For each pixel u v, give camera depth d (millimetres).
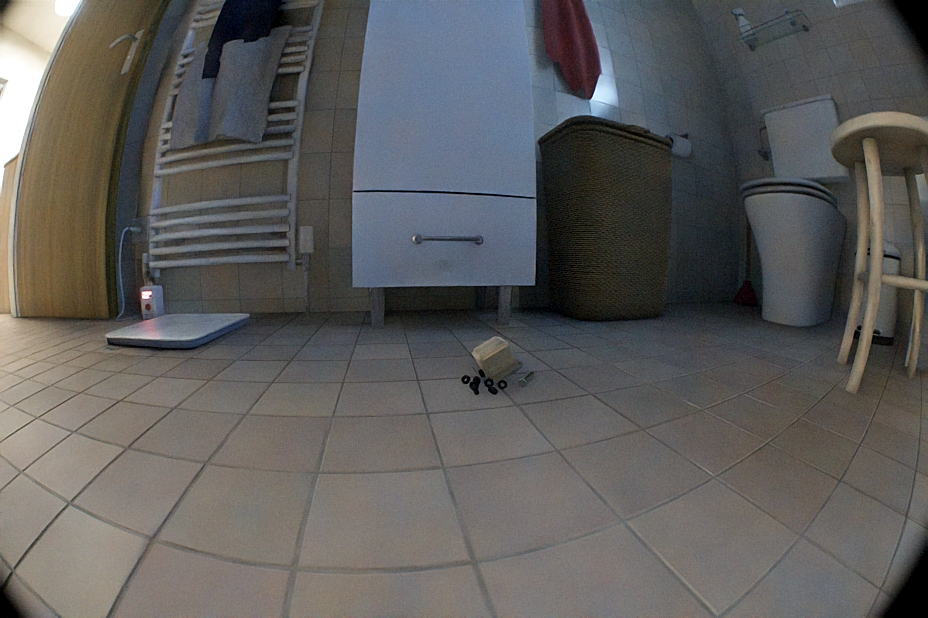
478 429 307
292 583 118
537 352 569
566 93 1032
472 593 124
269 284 933
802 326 666
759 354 467
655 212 821
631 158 778
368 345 609
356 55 879
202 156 826
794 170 826
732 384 355
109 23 469
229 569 113
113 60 536
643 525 157
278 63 742
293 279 947
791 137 791
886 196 400
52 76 413
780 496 132
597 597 110
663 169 806
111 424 211
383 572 137
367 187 644
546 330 745
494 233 707
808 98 620
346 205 950
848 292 673
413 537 166
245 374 419
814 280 628
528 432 298
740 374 385
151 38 585
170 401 297
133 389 303
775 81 822
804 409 235
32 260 563
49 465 106
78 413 201
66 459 127
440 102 645
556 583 125
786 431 209
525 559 146
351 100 903
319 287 966
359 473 231
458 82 646
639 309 859
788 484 140
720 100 1193
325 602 110
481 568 142
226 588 99
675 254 1211
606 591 113
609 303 830
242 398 340
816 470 136
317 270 959
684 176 1180
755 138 1073
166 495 152
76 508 91
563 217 885
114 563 73
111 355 409
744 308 1061
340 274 974
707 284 1277
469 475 233
